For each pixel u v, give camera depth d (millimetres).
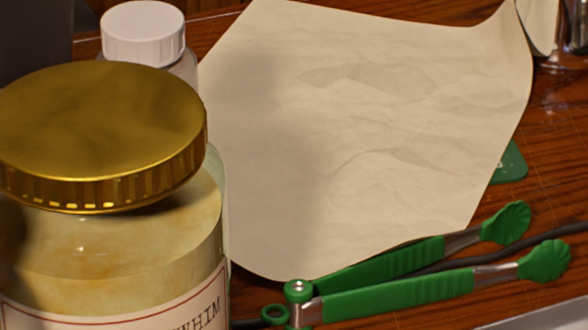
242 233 989
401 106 1099
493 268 928
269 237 985
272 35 1181
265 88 1120
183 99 755
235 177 1037
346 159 1048
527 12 1113
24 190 717
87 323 735
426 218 1000
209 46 1172
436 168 1039
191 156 728
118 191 709
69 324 736
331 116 1089
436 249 950
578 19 1102
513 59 1128
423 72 1134
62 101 754
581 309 918
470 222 999
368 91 1114
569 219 1001
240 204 1014
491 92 1113
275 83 1124
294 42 1170
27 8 1045
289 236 986
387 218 1000
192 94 758
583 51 1113
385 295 912
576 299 916
